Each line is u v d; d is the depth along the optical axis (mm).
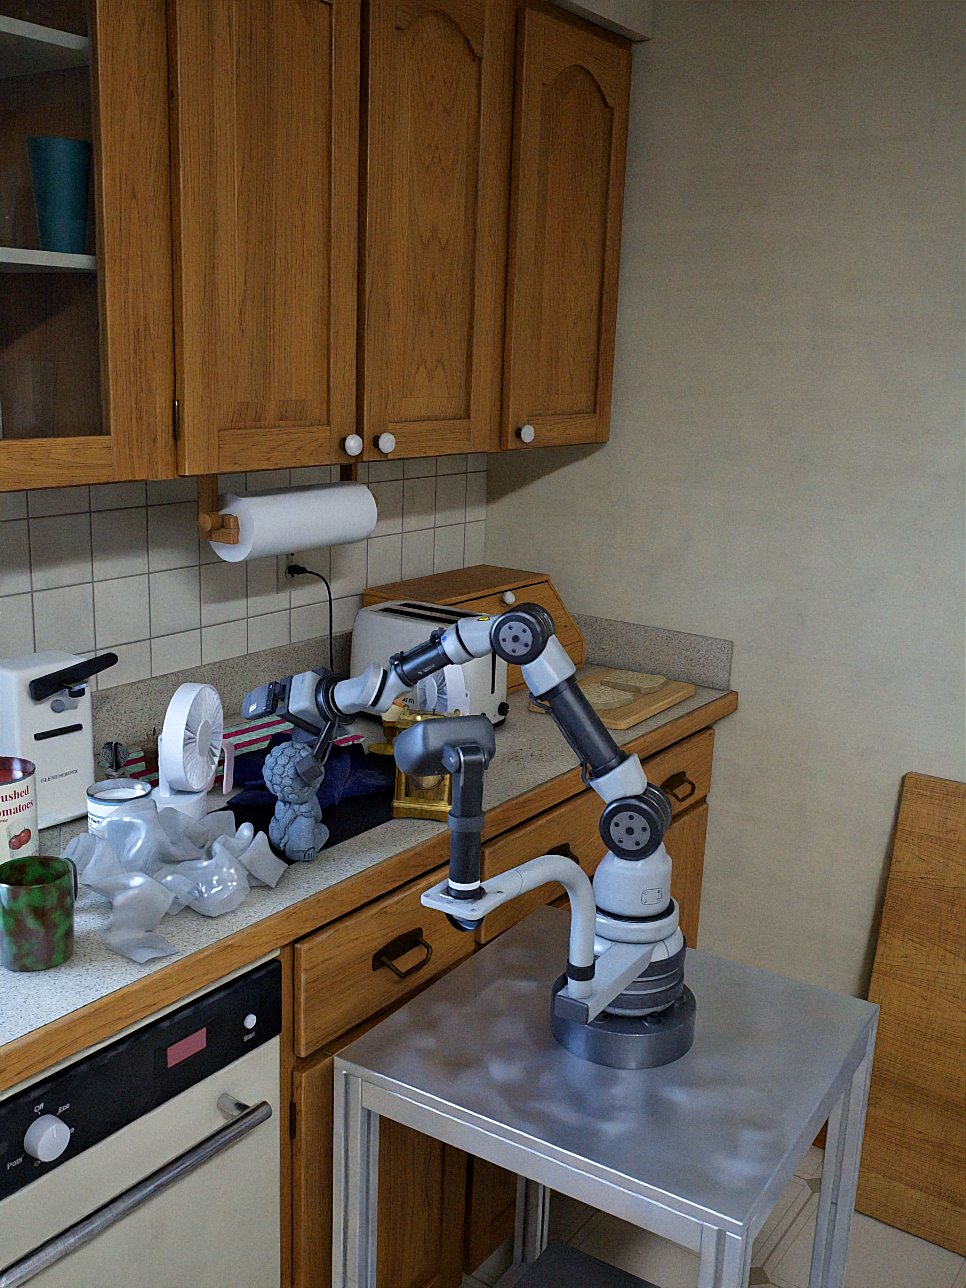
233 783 1804
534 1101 1379
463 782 1099
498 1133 1340
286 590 2246
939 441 2152
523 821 1930
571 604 2648
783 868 2469
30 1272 1161
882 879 2353
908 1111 2271
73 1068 1243
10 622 1792
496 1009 1567
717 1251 1223
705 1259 1227
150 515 1969
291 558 2243
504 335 2150
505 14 2003
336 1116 1469
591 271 2309
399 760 1156
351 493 2008
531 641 1425
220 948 1354
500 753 2026
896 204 2124
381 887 1580
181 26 1469
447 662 1482
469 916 1105
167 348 1559
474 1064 1445
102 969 1294
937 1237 2246
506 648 1436
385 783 1820
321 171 1705
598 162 2266
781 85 2201
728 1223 1205
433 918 1729
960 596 2178
